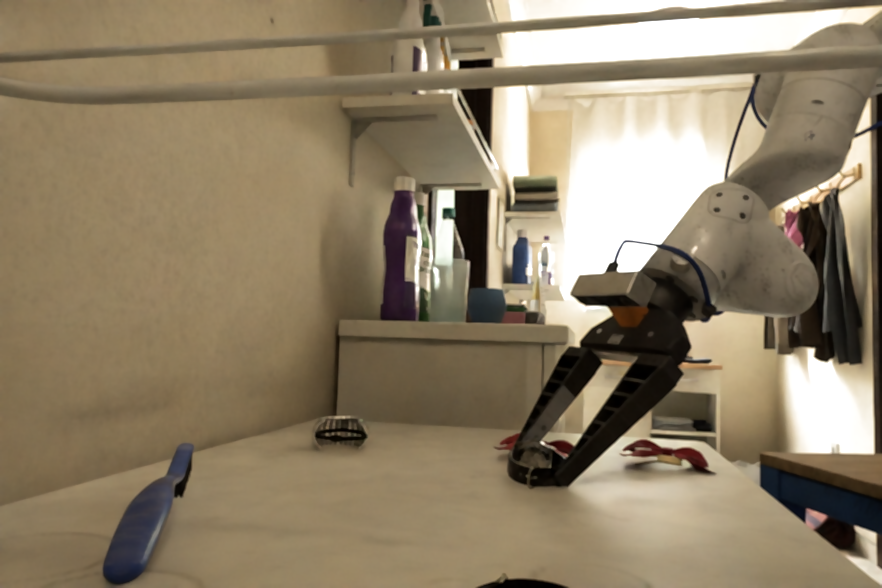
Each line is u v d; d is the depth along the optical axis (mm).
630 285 596
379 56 1344
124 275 614
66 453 550
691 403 4479
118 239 606
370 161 1298
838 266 3084
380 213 1366
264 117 872
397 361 1099
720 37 3822
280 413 932
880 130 2919
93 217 575
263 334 879
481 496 536
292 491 533
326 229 1085
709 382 4145
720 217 658
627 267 4521
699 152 4506
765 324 4030
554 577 356
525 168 4512
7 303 492
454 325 1073
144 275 641
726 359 4471
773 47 3931
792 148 713
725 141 4459
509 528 447
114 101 352
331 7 1092
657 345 595
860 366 3079
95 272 578
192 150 716
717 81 4445
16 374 501
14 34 496
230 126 790
